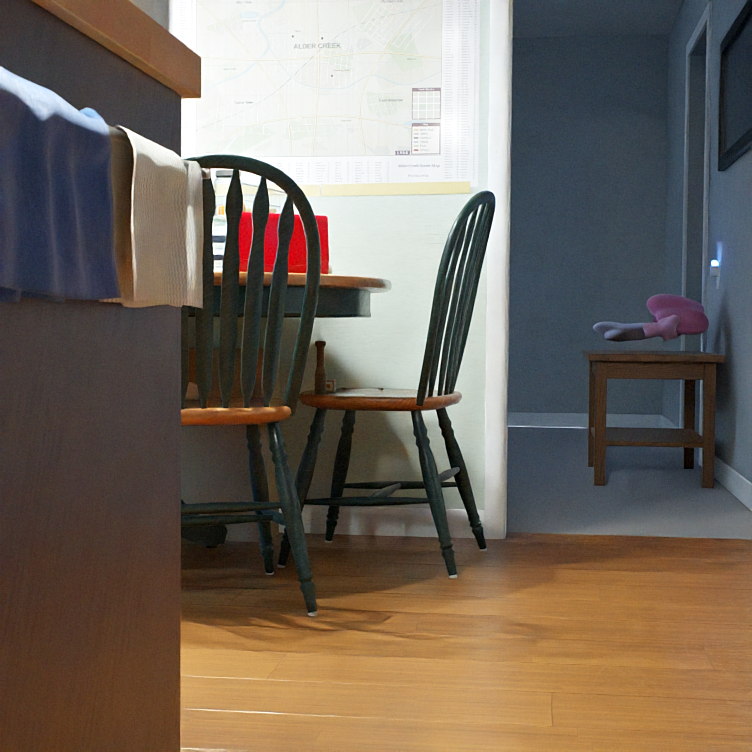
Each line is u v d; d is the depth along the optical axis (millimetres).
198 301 1250
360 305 3215
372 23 3851
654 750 1941
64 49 1009
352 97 3868
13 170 806
